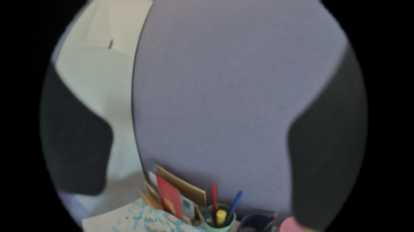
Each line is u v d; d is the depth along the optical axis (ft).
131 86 1.718
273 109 0.442
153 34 1.105
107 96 1.190
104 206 0.687
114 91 1.305
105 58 0.984
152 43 1.107
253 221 0.420
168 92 0.914
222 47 0.553
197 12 0.607
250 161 0.539
